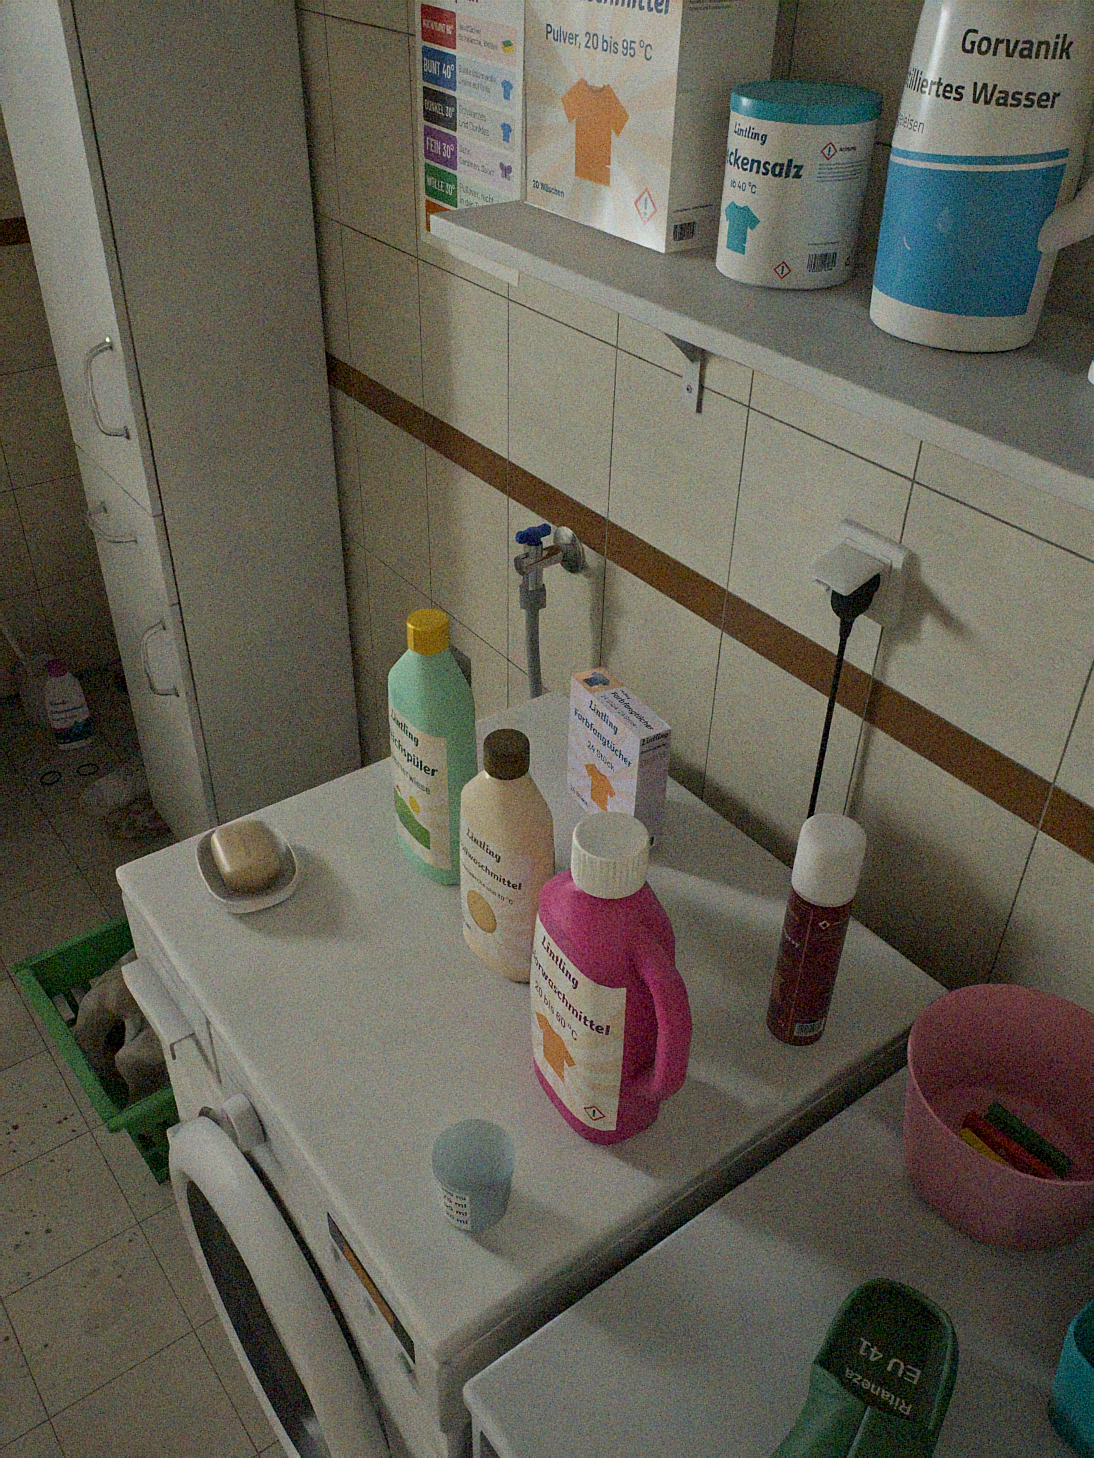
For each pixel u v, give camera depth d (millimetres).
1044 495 957
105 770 2712
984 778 1102
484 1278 887
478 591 1734
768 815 1374
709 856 1258
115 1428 1604
